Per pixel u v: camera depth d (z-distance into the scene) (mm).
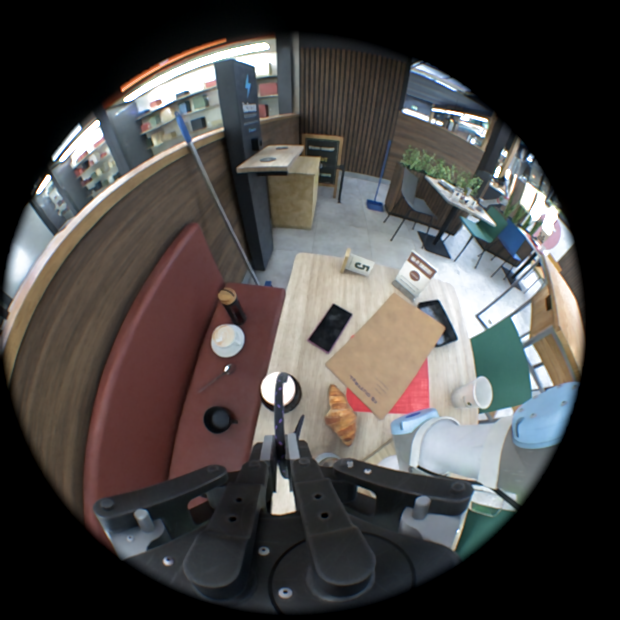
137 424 433
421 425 217
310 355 499
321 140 1588
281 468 101
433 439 177
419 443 189
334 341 505
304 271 636
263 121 943
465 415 387
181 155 458
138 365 457
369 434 397
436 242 1803
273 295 945
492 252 1913
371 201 2230
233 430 653
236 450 615
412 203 1392
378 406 424
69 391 247
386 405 423
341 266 647
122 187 301
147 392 495
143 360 479
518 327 1305
